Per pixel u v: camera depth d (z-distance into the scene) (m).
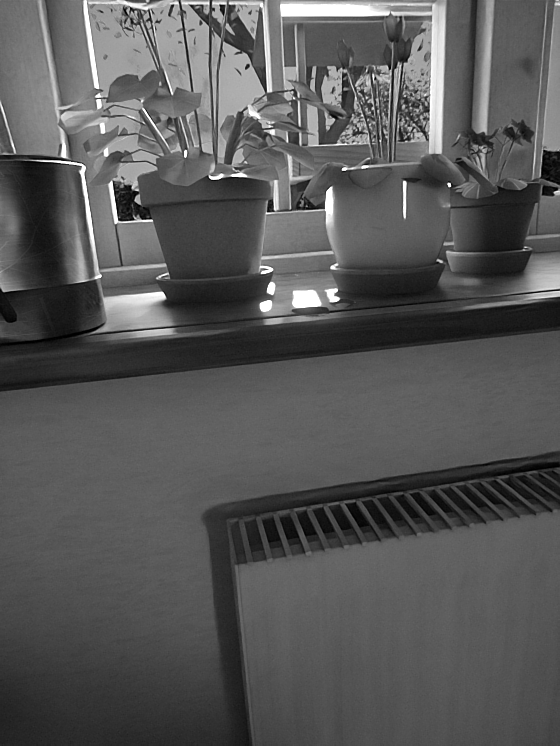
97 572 0.444
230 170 0.444
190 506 0.443
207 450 0.431
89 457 0.414
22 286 0.354
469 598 0.418
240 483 0.446
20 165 0.337
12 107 0.596
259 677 0.401
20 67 0.587
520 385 0.471
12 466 0.404
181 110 0.405
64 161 0.395
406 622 0.407
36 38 0.582
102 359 0.354
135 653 0.474
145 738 0.504
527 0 0.669
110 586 0.450
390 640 0.415
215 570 0.465
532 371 0.469
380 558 0.385
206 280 0.479
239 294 0.496
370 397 0.446
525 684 0.459
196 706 0.504
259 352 0.374
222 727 0.518
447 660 0.427
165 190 0.457
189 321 0.409
